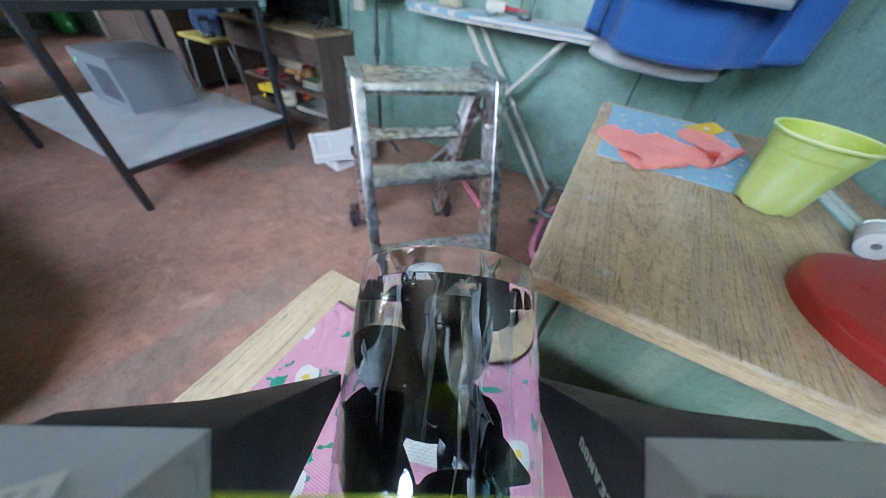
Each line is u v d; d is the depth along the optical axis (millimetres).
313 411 86
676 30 681
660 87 1465
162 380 880
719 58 679
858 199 398
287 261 1268
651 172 398
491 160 907
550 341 287
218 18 2198
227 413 58
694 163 426
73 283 1090
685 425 55
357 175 1162
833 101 559
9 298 1023
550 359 303
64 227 1287
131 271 1153
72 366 885
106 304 1042
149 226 1341
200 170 1709
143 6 1144
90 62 1543
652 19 689
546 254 255
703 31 660
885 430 176
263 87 2405
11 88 2280
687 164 410
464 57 1817
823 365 199
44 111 1573
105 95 1683
